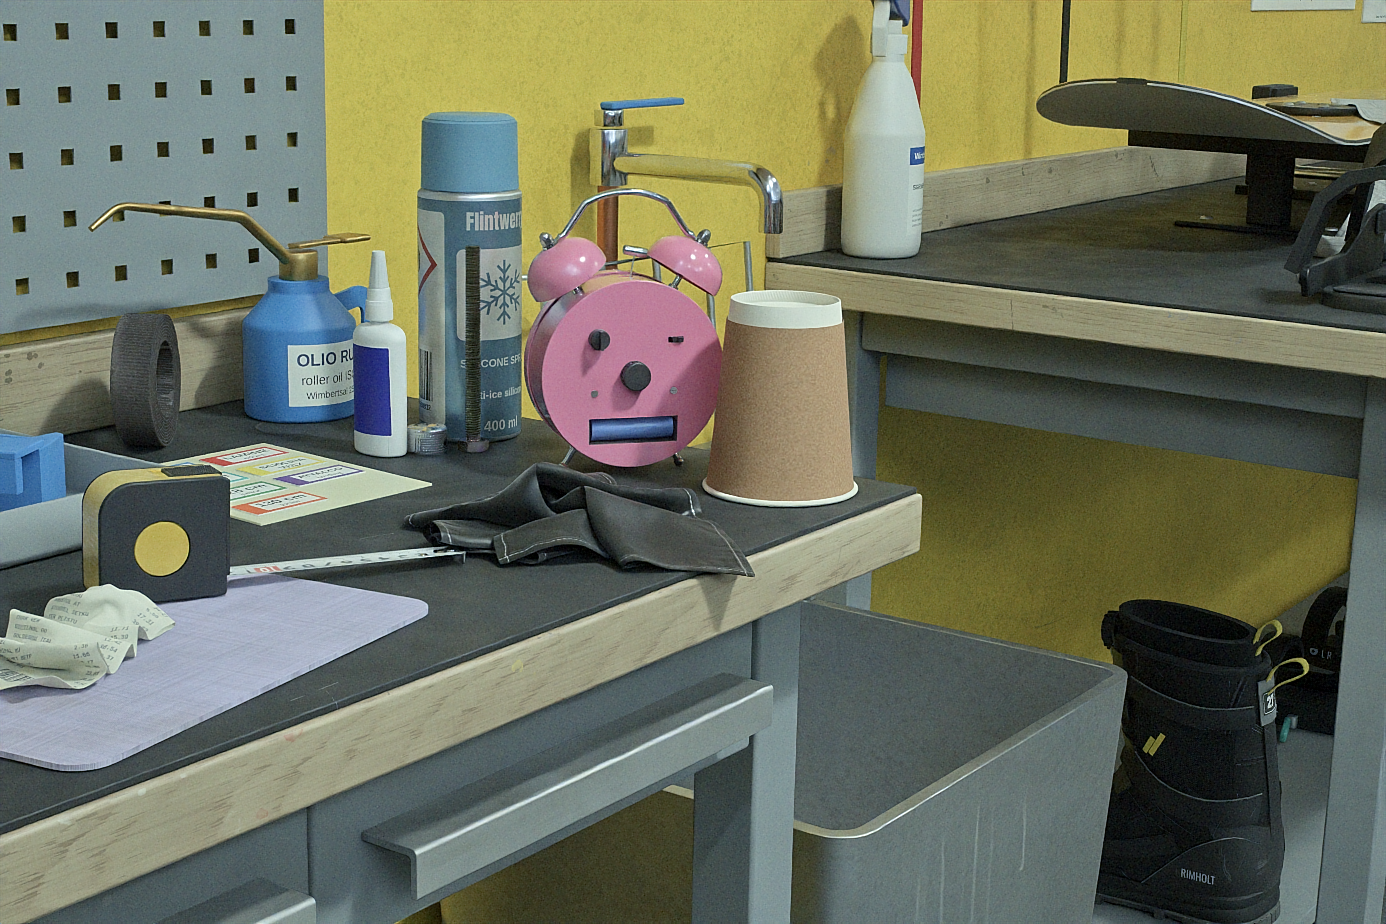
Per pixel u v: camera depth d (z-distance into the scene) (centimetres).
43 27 127.6
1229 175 283.9
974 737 186.2
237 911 88.1
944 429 232.4
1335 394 174.3
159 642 92.7
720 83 188.3
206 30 139.8
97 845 77.2
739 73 190.5
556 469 110.5
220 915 87.7
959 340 194.0
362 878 96.9
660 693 114.4
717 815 126.0
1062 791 169.1
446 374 132.2
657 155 168.5
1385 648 175.1
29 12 126.6
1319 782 256.1
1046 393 194.3
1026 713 182.9
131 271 135.9
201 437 133.6
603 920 156.2
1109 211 242.2
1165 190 267.0
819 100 201.9
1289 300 178.9
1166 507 288.0
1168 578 292.5
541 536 107.2
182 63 136.7
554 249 122.1
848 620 192.3
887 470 223.4
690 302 124.0
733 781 124.8
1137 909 220.5
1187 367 181.5
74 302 132.6
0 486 109.1
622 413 124.2
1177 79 269.7
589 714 109.4
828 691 194.5
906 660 189.3
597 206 172.2
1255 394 178.3
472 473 125.7
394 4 153.7
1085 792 173.1
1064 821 170.7
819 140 203.0
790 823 127.9
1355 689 177.2
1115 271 193.9
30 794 76.5
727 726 114.0
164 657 90.8
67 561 105.9
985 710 185.2
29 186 128.5
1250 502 314.6
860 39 206.3
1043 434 253.1
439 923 173.9
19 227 130.2
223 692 86.6
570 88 171.4
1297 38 302.1
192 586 98.5
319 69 146.6
